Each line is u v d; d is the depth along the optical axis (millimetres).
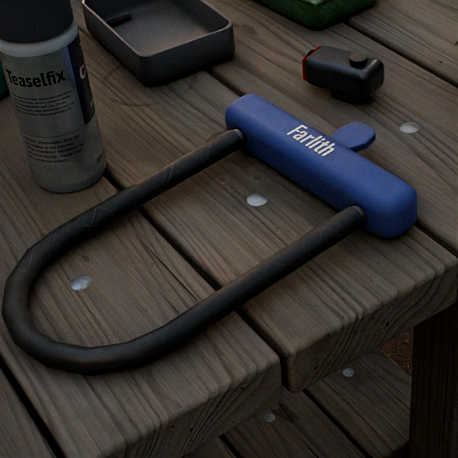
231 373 516
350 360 559
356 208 577
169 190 649
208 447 1147
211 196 639
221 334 539
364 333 552
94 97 752
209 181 652
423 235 587
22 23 575
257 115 646
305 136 620
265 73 754
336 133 641
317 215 612
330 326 536
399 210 565
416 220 602
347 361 557
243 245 597
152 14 845
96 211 608
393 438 1130
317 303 551
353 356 558
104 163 668
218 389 509
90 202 647
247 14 834
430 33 776
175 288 573
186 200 638
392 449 1118
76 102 619
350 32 791
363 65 689
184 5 832
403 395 1178
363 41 778
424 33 777
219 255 592
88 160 648
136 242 609
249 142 652
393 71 737
